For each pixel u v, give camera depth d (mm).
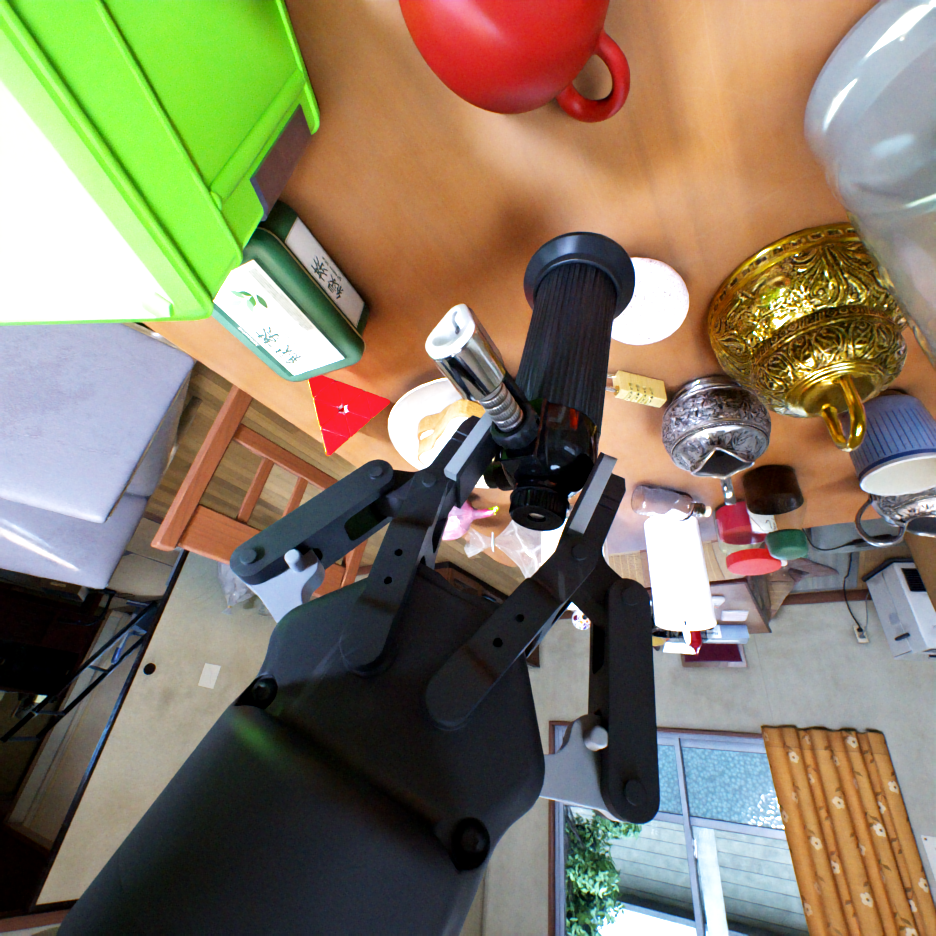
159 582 4103
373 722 116
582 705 3234
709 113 263
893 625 2304
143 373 992
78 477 856
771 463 542
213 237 188
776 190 294
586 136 278
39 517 1234
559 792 113
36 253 162
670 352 414
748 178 289
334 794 87
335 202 327
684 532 648
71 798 4780
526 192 309
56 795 4694
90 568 1311
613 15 233
